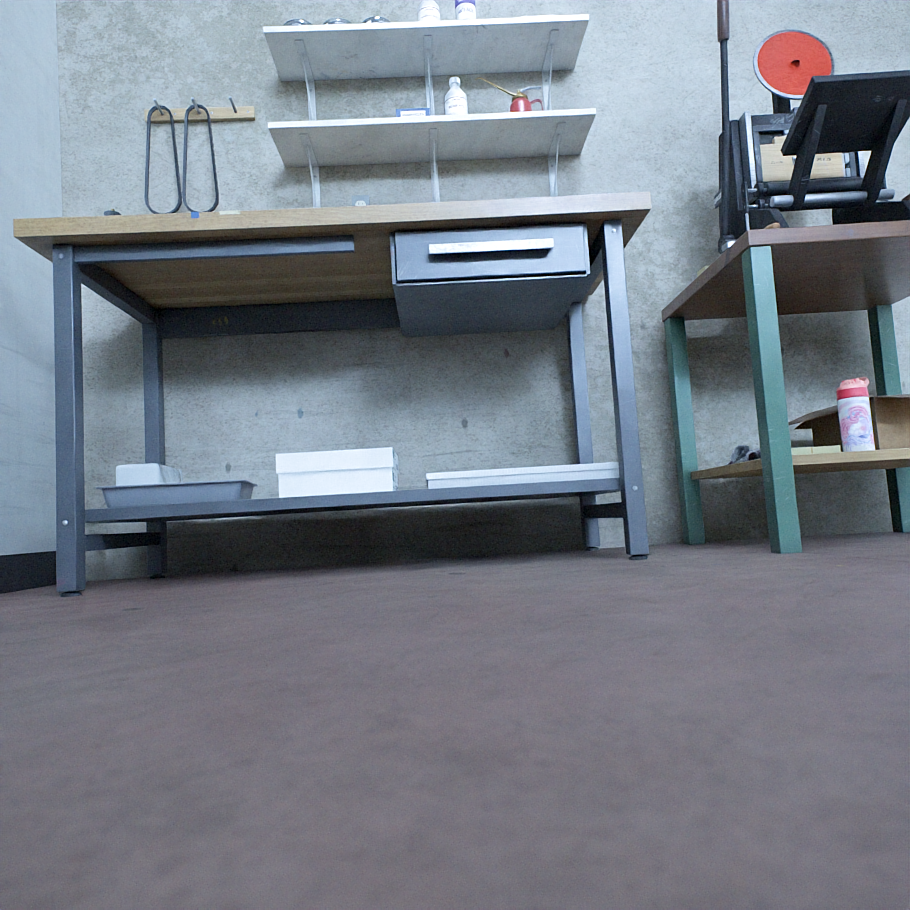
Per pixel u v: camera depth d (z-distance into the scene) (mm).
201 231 1684
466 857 259
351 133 2206
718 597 927
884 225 1688
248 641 794
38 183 2227
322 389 2324
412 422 2321
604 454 2327
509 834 275
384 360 2338
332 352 2336
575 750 366
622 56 2458
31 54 2246
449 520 2294
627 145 2429
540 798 307
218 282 2029
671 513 2315
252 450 2300
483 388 2338
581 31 2261
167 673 641
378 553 2279
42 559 2111
